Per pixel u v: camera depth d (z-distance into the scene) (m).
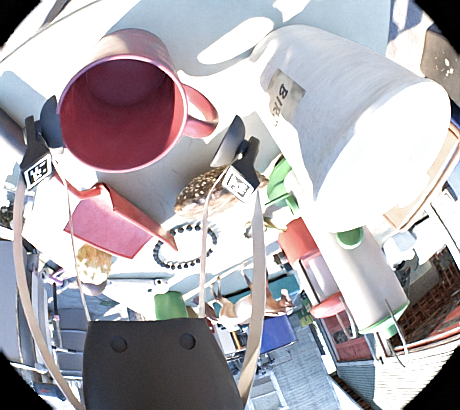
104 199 0.289
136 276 0.479
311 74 0.141
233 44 0.200
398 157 0.133
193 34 0.182
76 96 0.147
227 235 0.457
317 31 0.167
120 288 0.452
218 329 1.738
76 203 0.283
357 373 4.160
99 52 0.106
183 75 0.212
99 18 0.138
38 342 0.059
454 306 3.173
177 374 0.067
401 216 0.643
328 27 0.201
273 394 5.629
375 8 0.180
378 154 0.124
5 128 0.147
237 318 0.518
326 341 6.030
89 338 0.069
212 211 0.319
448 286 6.069
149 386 0.060
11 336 0.710
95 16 0.135
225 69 0.219
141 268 0.459
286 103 0.161
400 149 0.127
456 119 0.970
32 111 0.172
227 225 0.431
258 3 0.170
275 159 0.341
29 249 1.308
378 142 0.116
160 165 0.287
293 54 0.159
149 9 0.149
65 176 0.247
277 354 6.382
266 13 0.180
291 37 0.171
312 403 5.122
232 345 1.686
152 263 0.455
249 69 0.211
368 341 3.592
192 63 0.205
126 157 0.162
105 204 0.295
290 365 6.098
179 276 0.534
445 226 1.716
